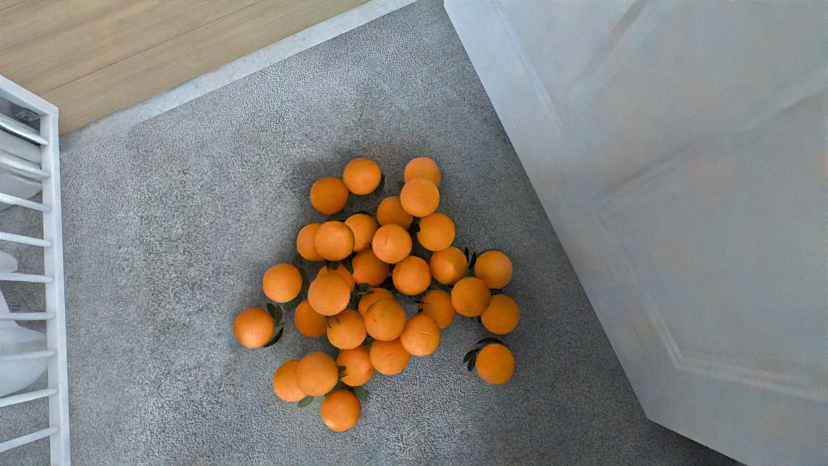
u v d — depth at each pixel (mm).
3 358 781
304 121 1028
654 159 573
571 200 853
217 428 932
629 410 954
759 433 605
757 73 393
